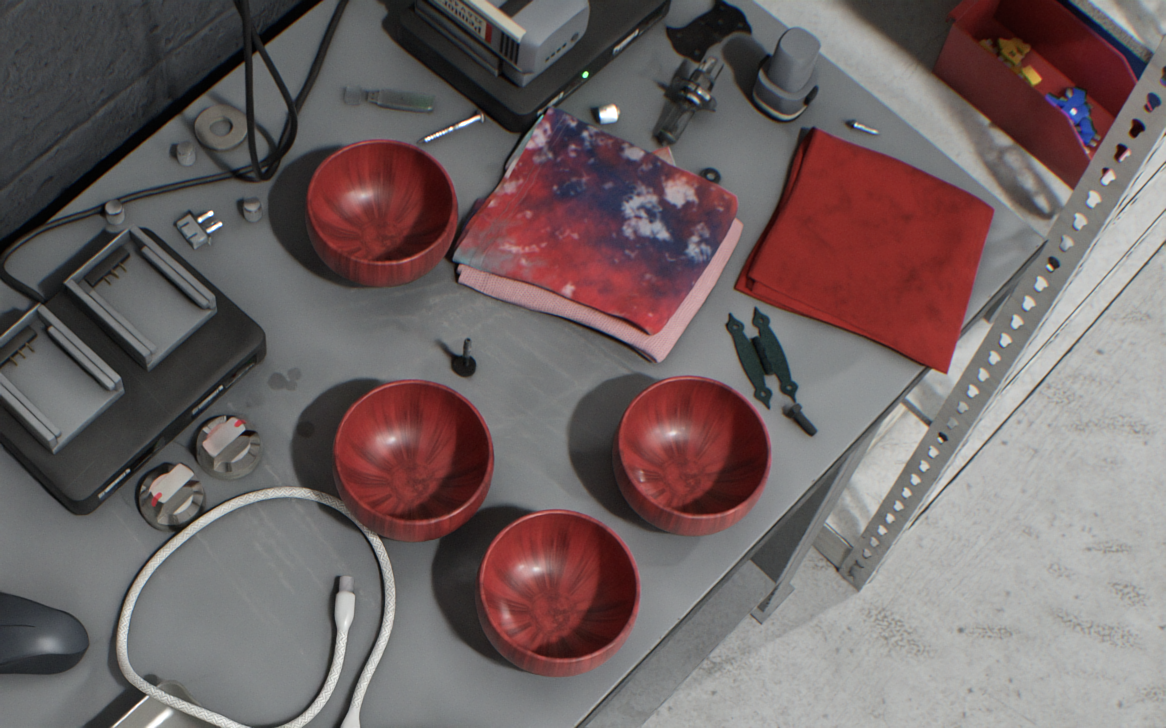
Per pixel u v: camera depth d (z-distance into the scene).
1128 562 2.404
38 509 1.476
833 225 1.529
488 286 1.515
